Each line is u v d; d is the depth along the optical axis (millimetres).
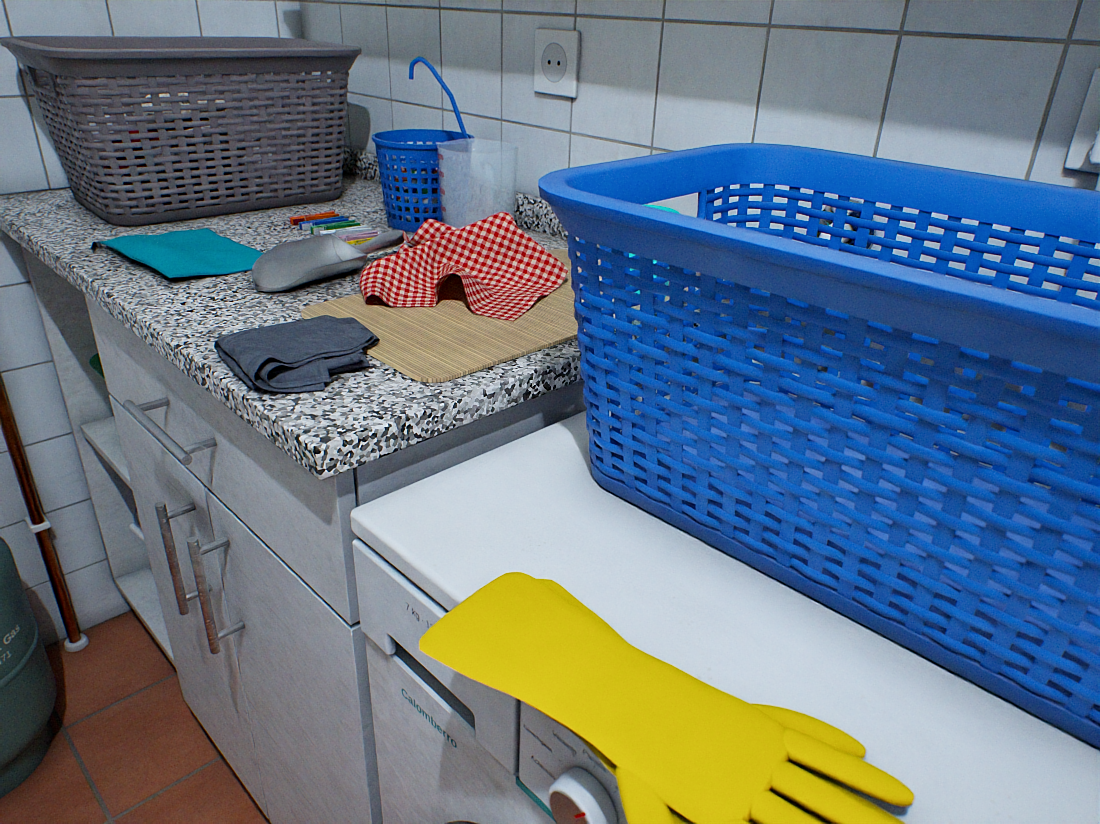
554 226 1197
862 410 466
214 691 1218
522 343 814
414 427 682
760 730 431
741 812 389
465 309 897
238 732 1184
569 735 493
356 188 1459
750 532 573
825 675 495
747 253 455
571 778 486
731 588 566
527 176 1227
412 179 1202
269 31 1521
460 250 985
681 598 555
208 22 1442
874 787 404
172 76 1109
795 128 893
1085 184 714
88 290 971
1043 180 736
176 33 1412
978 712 473
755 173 768
